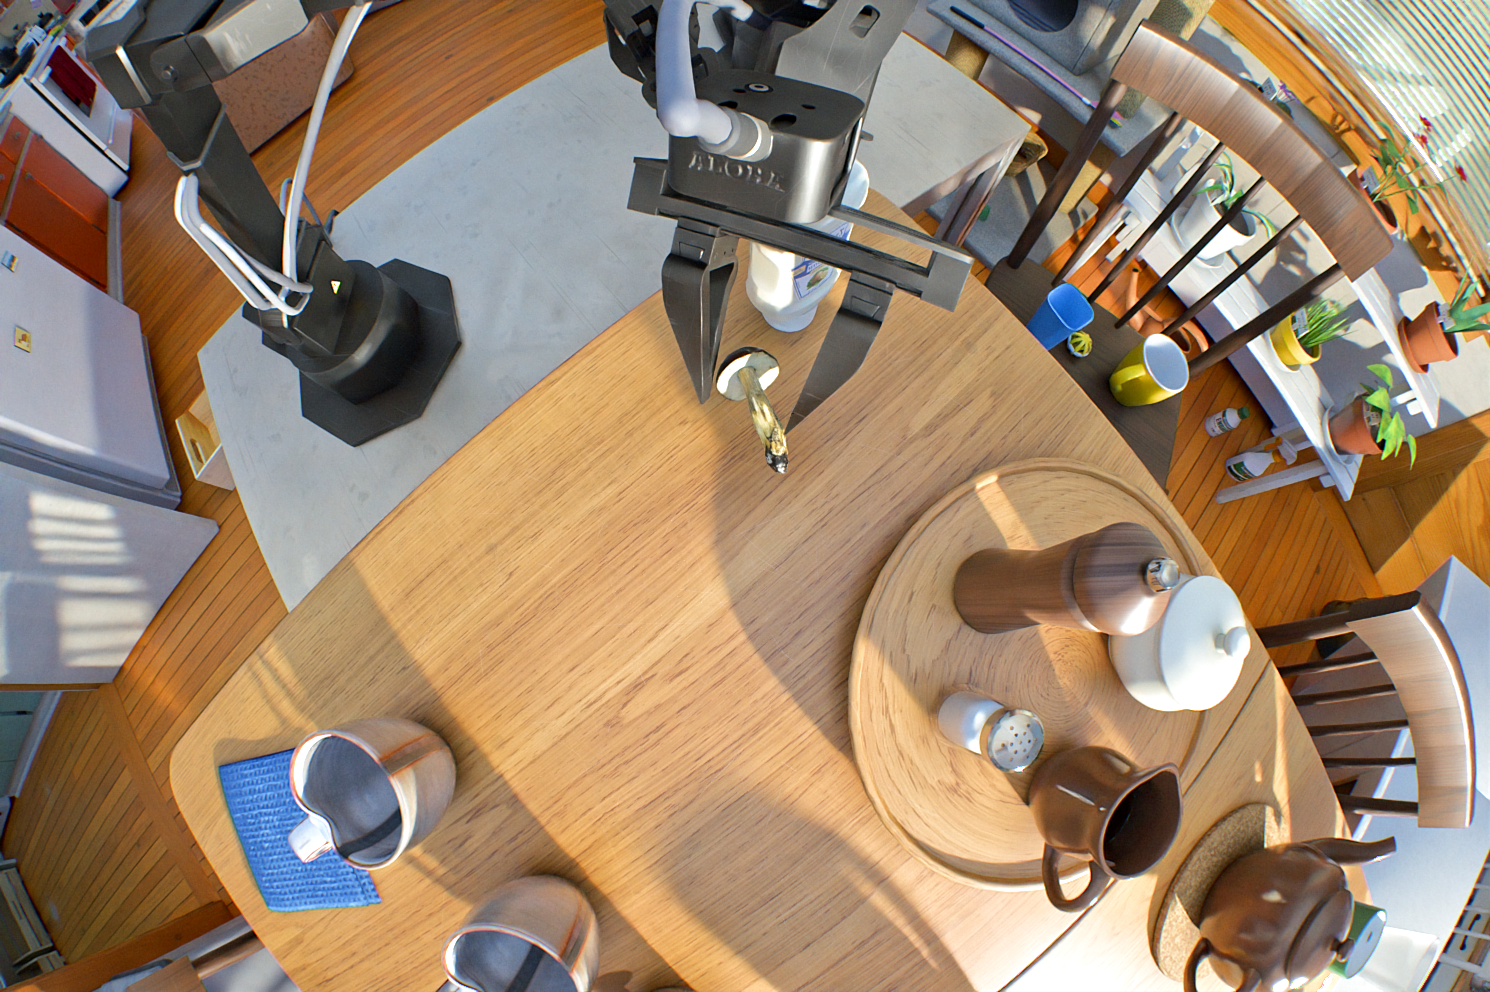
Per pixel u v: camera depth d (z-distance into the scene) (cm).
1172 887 30.4
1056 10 81.9
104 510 72.8
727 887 32.2
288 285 30.6
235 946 28.7
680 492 38.2
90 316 88.0
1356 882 27.9
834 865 32.6
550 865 32.3
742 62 53.7
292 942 28.9
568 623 36.2
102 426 81.8
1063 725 31.8
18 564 54.2
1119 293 127.4
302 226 33.8
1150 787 24.5
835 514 37.9
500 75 144.2
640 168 22.1
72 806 86.2
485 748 34.1
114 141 129.0
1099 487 35.4
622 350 40.5
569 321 51.8
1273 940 19.5
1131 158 111.9
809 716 34.9
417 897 31.1
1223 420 111.8
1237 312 82.6
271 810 31.3
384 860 23.1
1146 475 38.7
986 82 131.7
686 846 32.9
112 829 87.1
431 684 35.0
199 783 31.8
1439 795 22.3
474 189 55.8
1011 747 24.0
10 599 54.1
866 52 16.7
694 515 37.8
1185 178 92.3
